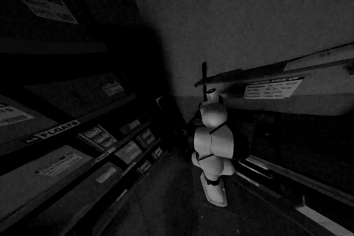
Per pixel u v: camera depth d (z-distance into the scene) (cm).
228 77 82.0
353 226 80.0
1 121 62.3
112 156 125.3
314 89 74.8
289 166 58.2
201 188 69.5
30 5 61.0
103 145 100.2
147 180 156.9
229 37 84.9
